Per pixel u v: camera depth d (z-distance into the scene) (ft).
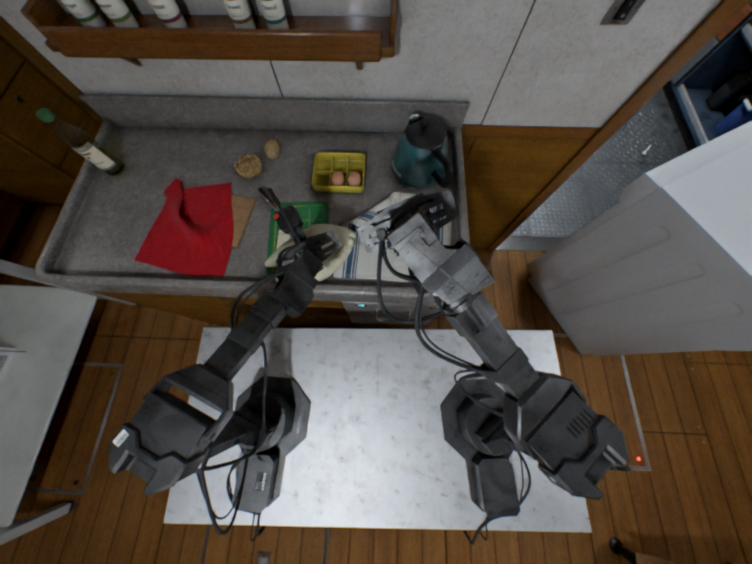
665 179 2.903
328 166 2.823
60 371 4.389
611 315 4.113
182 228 2.555
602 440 1.008
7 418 4.180
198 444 1.052
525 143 3.082
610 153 6.533
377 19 2.009
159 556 4.224
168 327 5.360
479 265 0.935
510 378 1.029
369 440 2.300
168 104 2.754
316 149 2.912
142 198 2.747
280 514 2.146
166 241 2.580
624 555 3.965
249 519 2.139
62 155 5.052
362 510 2.146
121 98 2.714
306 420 2.329
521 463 2.047
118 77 2.562
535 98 2.574
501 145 3.125
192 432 1.047
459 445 2.253
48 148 4.837
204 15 2.053
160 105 2.770
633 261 3.471
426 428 2.322
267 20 1.876
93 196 2.763
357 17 2.019
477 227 4.929
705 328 3.069
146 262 2.517
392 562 4.159
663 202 2.917
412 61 2.313
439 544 4.220
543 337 2.549
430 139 2.324
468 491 2.176
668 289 3.242
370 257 2.502
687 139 6.530
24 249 5.952
